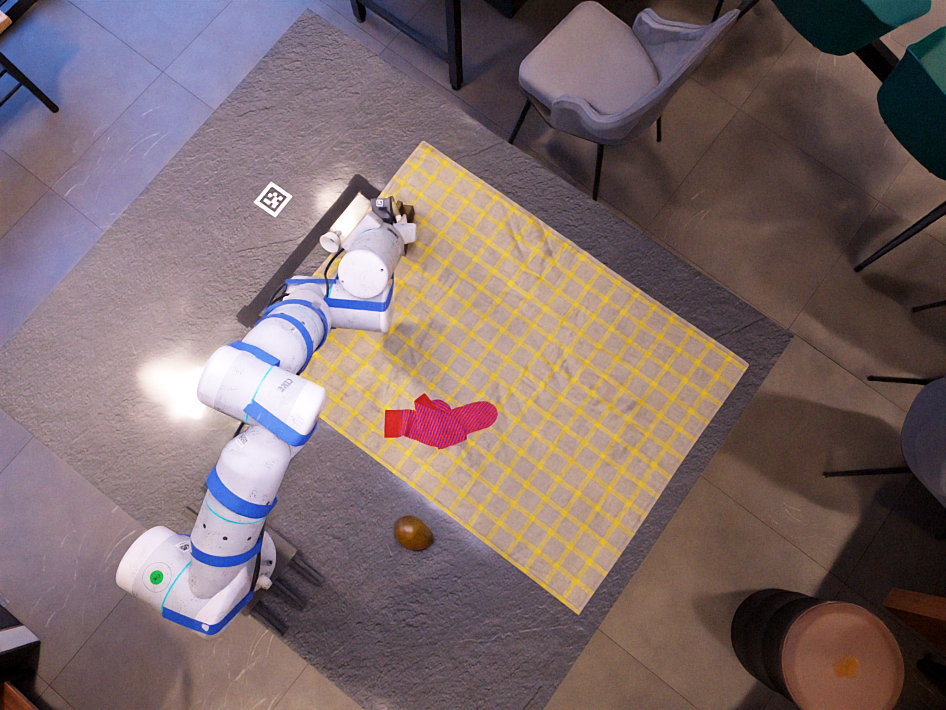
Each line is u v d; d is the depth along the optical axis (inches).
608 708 92.56
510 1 108.51
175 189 70.23
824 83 111.19
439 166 70.53
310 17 74.17
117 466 64.60
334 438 65.01
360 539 63.13
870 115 109.99
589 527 63.19
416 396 65.74
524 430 65.02
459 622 61.62
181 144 109.69
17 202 107.86
